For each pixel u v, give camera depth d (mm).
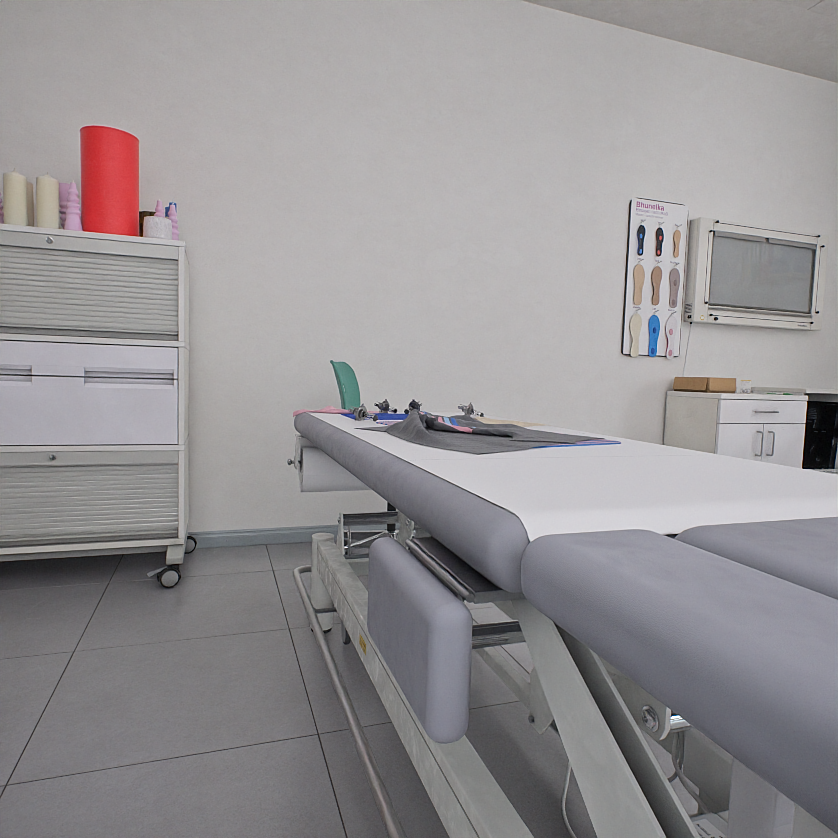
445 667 519
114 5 2482
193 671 1633
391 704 1066
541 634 549
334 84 2792
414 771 1249
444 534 641
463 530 593
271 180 2737
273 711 1453
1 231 2056
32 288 2116
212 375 2724
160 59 2552
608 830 454
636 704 1140
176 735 1346
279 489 2864
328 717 1435
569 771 1217
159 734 1348
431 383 3068
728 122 3535
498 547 531
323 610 1685
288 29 2707
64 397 2157
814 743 244
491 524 552
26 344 2105
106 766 1235
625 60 3278
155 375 2271
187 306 2525
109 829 1067
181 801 1142
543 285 3229
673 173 3440
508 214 3129
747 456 3234
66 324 2159
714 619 319
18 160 2418
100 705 1456
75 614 1982
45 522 2189
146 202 2580
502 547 528
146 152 2564
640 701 641
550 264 3233
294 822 1098
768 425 3264
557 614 428
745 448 3225
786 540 485
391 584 637
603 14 3149
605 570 400
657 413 3542
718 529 515
